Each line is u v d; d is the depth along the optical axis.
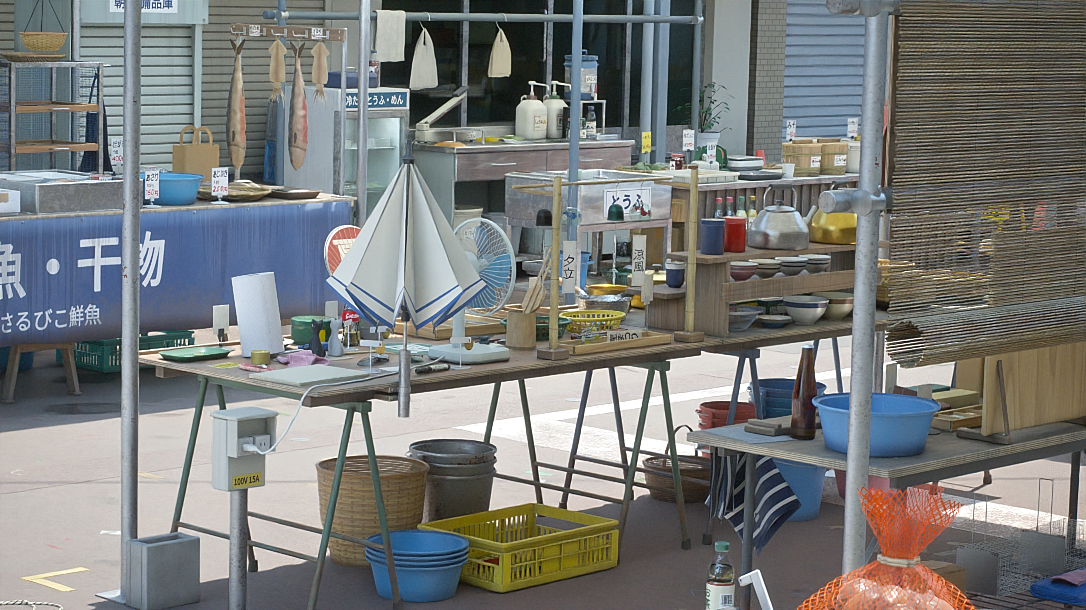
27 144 12.962
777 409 9.227
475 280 7.032
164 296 11.014
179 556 7.252
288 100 14.421
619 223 13.186
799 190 14.176
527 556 7.588
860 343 5.460
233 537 6.963
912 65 5.466
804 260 8.701
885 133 5.661
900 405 6.114
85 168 13.262
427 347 7.725
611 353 7.722
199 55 14.345
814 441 6.089
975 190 5.780
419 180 6.973
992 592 6.695
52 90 13.295
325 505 7.797
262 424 6.961
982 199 5.711
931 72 5.691
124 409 7.277
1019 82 5.768
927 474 5.931
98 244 10.721
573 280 7.806
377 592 7.477
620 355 7.740
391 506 7.738
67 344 10.733
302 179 14.387
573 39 12.652
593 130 15.696
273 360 7.402
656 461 9.087
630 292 8.264
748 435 6.140
